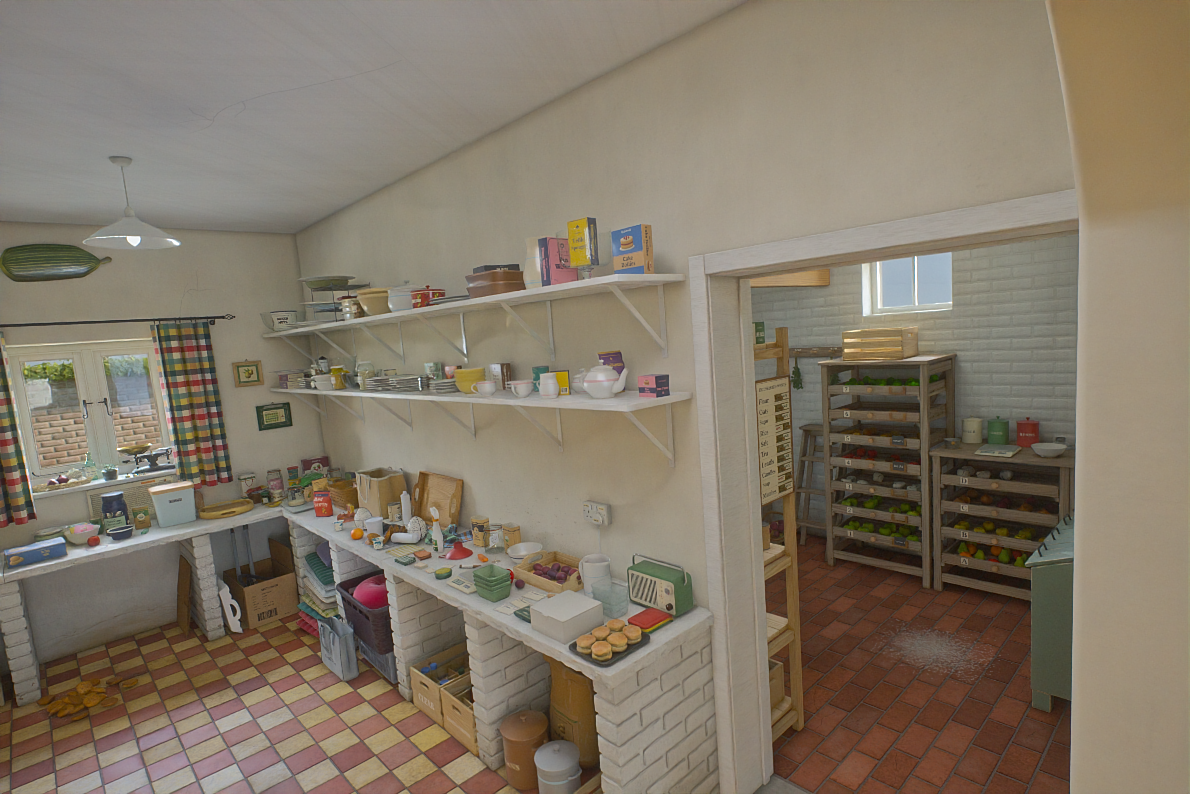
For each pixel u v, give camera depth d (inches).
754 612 94.09
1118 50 30.37
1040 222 55.94
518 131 108.37
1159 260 34.91
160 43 72.94
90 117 92.65
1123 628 38.46
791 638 106.35
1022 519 142.30
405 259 144.78
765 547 106.52
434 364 136.21
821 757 102.50
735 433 89.07
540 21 74.90
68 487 160.34
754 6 73.47
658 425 94.12
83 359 168.31
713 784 93.46
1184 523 35.71
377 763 109.77
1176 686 37.00
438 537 125.42
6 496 151.21
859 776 97.65
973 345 162.81
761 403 95.68
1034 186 56.38
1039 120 55.44
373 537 134.10
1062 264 146.81
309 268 190.07
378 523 138.66
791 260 73.98
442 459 145.43
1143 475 36.73
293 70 82.61
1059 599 105.29
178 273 174.53
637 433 97.61
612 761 80.86
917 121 62.58
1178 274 34.43
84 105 88.29
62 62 75.56
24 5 63.32
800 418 202.18
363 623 135.81
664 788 85.59
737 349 88.65
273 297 191.45
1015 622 140.07
